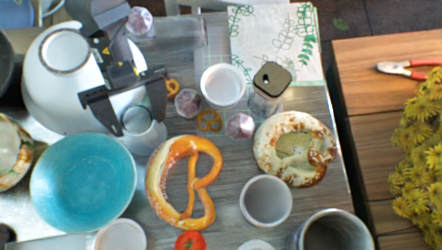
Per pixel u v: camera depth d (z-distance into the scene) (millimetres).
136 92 825
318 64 871
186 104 794
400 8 1934
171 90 827
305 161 794
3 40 806
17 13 1329
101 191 756
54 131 807
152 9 1890
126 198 716
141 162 798
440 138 675
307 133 815
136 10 852
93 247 705
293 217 776
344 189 795
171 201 777
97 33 615
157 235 758
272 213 763
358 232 656
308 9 911
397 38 923
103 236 732
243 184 791
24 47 863
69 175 760
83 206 745
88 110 759
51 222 695
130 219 765
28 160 715
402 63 890
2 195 771
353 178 907
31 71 747
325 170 786
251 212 762
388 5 1937
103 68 633
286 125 792
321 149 807
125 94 796
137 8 856
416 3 1945
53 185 740
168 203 755
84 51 740
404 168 724
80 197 752
